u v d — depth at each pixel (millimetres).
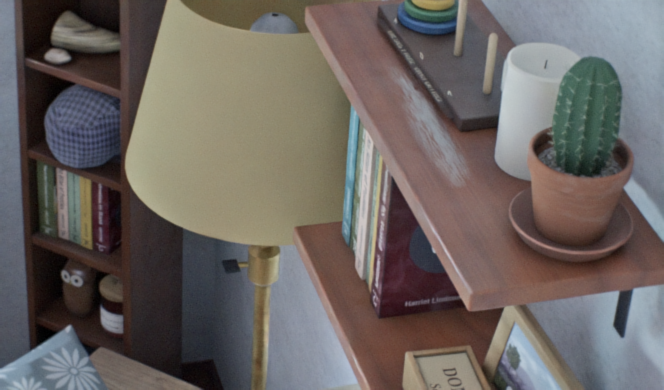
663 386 1526
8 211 3256
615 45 1551
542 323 1795
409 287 1768
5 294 3358
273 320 3007
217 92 1918
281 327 2954
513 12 1782
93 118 2874
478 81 1624
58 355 2519
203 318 3528
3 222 3266
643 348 1559
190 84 1936
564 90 1365
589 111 1357
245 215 1957
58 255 3168
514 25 1784
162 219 3021
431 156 1534
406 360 1667
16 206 3255
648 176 1514
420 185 1493
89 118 2874
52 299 3197
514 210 1446
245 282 3199
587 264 1408
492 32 1739
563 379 1543
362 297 1808
